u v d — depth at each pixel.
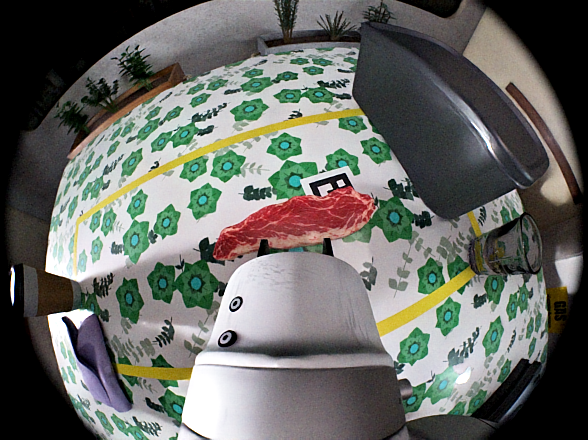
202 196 0.162
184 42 0.348
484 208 0.150
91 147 0.217
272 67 0.235
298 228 0.140
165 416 0.090
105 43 0.662
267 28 0.402
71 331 0.083
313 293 0.063
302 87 0.211
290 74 0.225
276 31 0.421
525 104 0.287
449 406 0.084
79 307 0.122
